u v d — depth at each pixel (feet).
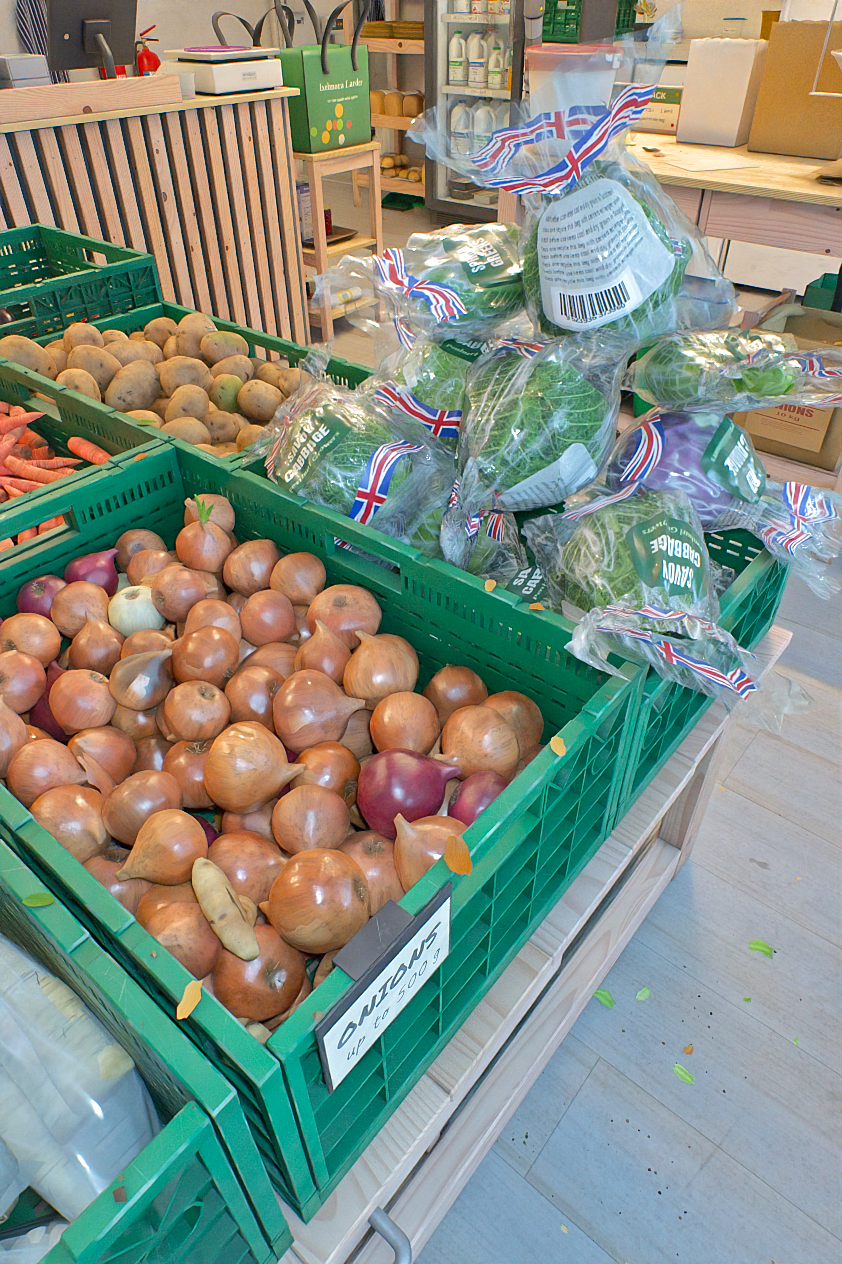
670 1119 3.359
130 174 7.715
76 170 7.239
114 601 2.582
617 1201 3.136
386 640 2.494
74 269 5.378
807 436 6.405
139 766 2.293
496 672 2.391
